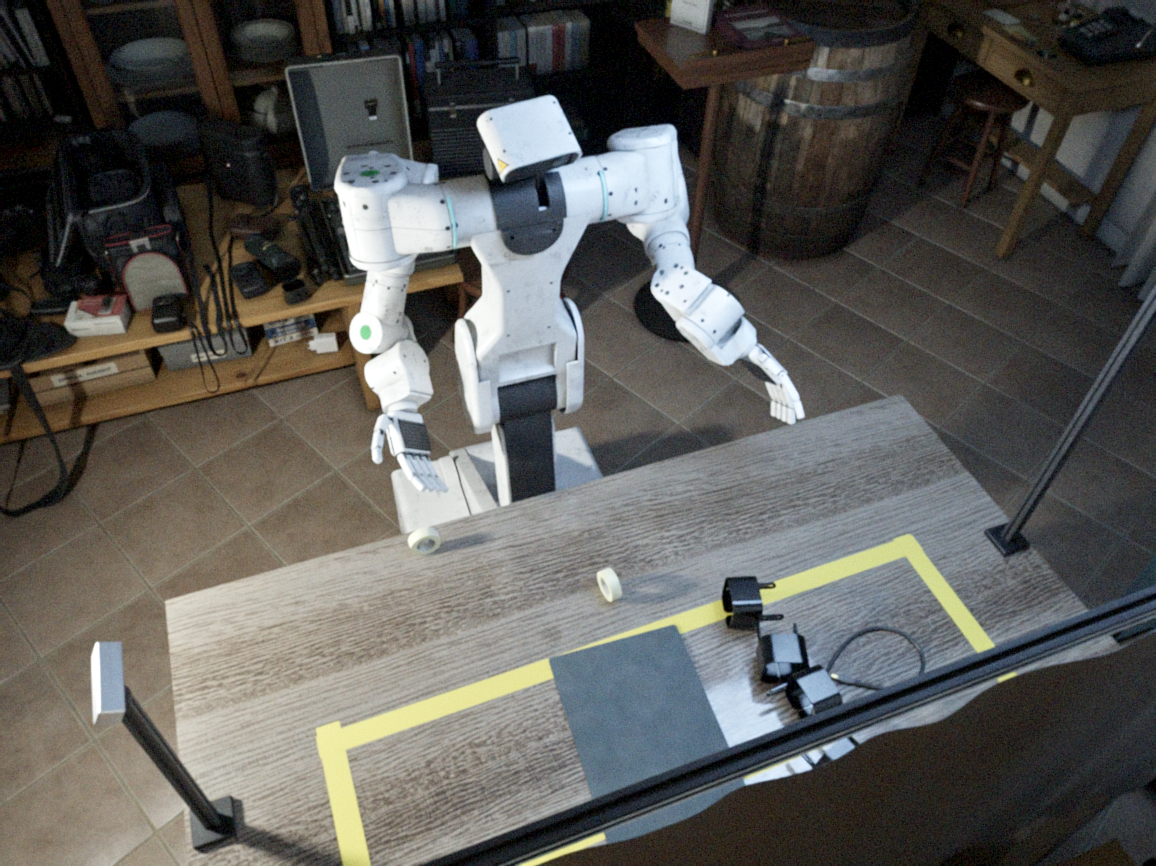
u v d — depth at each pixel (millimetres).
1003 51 3367
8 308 2544
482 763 1395
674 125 4130
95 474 2768
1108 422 3031
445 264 2711
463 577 1623
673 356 3196
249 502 2711
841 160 3205
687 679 1496
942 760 864
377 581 1613
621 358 3182
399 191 1348
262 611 1566
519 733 1429
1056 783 1154
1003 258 3631
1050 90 3214
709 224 3746
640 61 3834
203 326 2510
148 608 2458
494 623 1561
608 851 658
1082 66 3185
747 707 1469
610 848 653
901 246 3677
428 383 1708
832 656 1535
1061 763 1103
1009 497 2800
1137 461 2915
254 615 1560
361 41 3441
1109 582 2597
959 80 3682
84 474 2767
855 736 1440
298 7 3101
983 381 3150
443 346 3200
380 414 2969
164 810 2100
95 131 2698
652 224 1696
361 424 2937
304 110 2900
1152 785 2200
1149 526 2738
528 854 643
